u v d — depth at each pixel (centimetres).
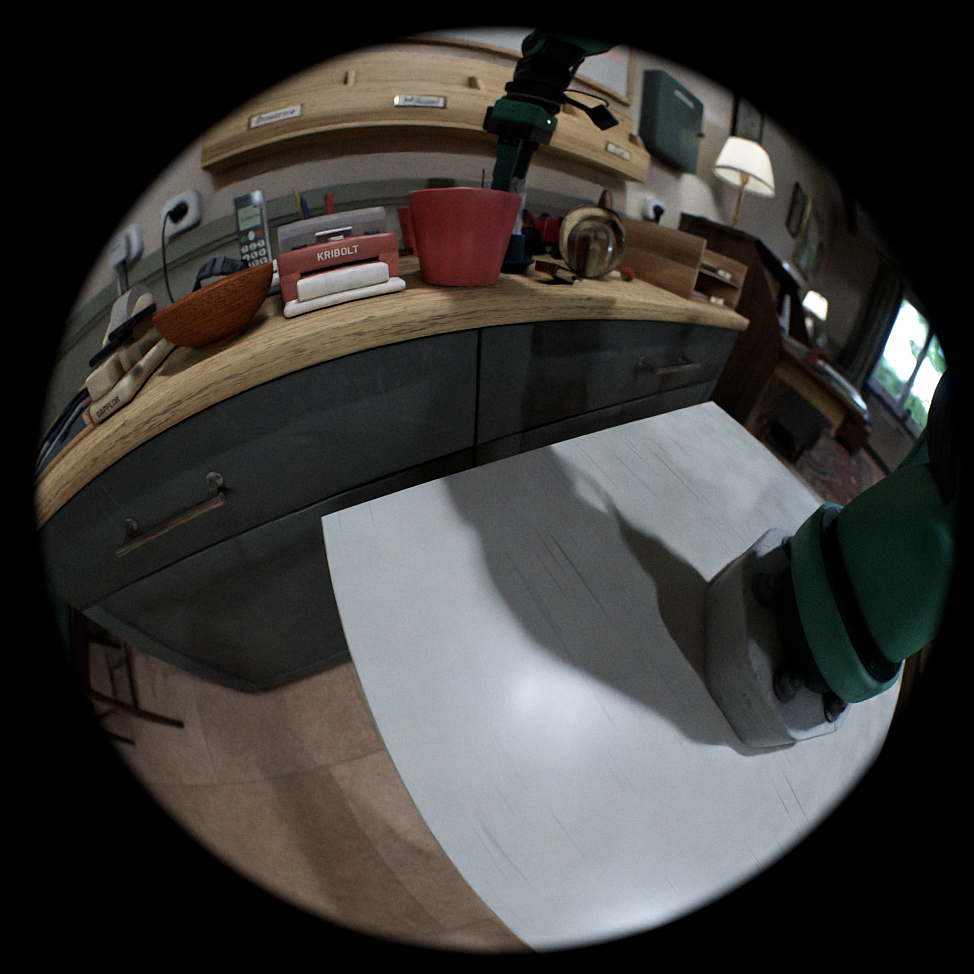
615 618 18.1
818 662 8.1
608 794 10.6
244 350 15.5
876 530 6.8
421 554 20.4
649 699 14.5
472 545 21.2
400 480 34.0
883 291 95.0
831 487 140.2
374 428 27.5
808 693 9.4
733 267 44.9
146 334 13.2
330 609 45.6
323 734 55.1
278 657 47.7
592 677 15.6
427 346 24.5
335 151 26.7
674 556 21.5
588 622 17.9
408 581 19.0
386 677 14.8
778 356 62.9
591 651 16.7
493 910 5.1
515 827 9.4
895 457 160.5
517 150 19.2
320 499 30.0
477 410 33.1
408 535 21.3
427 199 17.6
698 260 35.5
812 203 72.1
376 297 22.2
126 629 19.1
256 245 25.5
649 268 44.4
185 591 24.4
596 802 10.3
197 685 51.8
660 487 26.3
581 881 6.5
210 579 26.2
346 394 23.5
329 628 49.8
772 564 15.8
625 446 29.8
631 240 44.1
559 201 53.3
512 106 13.4
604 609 18.5
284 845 27.3
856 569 7.7
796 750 9.5
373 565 19.5
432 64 15.6
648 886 5.3
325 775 47.3
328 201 28.6
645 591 19.5
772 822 5.8
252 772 40.7
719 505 25.4
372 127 22.9
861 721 8.1
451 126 27.5
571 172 48.4
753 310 63.7
